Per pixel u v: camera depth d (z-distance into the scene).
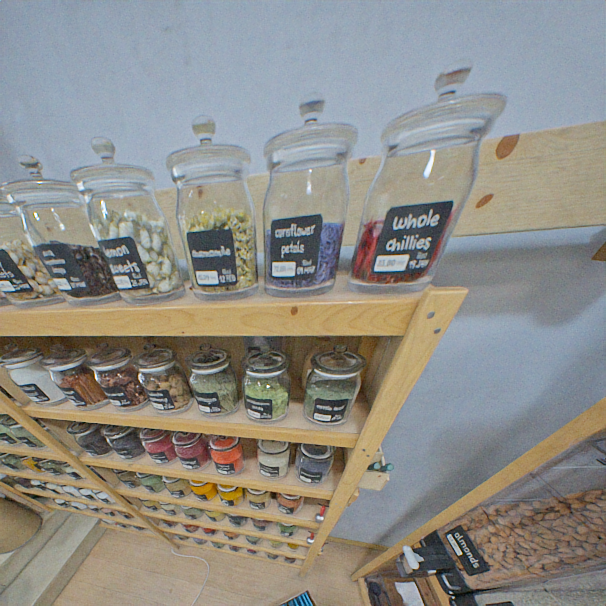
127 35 0.337
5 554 1.495
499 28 0.281
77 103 0.395
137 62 0.352
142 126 0.399
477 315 0.503
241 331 0.352
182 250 0.434
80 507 1.589
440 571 0.673
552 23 0.273
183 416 0.582
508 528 0.557
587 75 0.291
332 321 0.314
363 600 1.465
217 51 0.331
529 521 0.545
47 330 0.430
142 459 0.847
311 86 0.337
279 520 0.918
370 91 0.330
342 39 0.306
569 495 0.518
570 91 0.301
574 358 0.526
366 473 0.568
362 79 0.324
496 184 0.303
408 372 0.325
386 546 1.622
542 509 0.535
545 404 0.621
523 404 0.634
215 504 0.981
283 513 0.926
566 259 0.413
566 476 0.687
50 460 1.140
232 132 0.384
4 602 1.448
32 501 1.570
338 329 0.320
